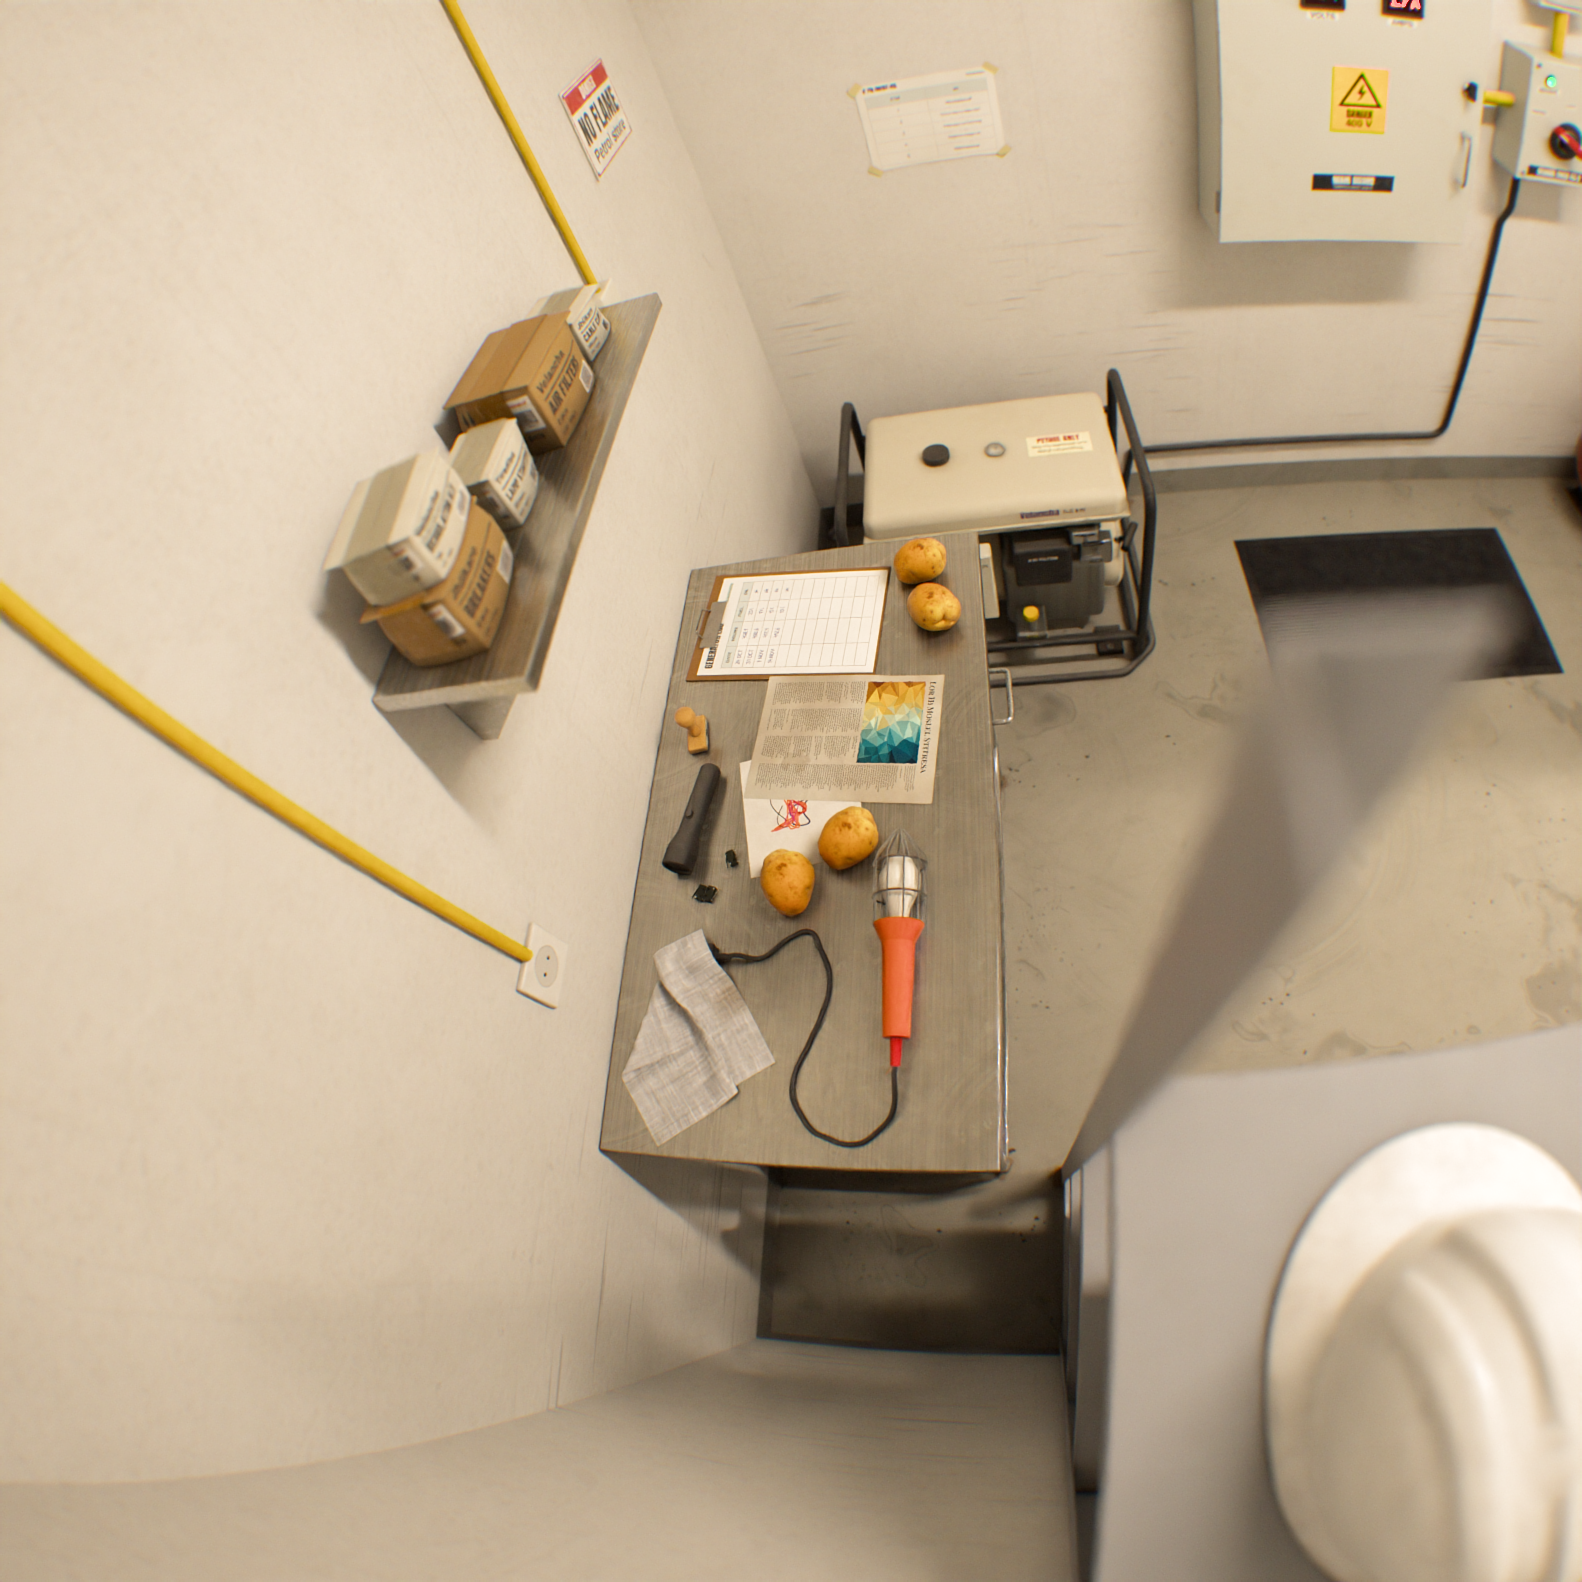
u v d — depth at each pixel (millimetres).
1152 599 2233
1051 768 2064
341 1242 590
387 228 727
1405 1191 336
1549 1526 151
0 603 363
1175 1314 355
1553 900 1511
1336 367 1915
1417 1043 1483
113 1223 391
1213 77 1229
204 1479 369
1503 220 1375
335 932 655
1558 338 1628
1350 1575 234
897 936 1018
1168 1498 302
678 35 1367
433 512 632
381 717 738
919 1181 1654
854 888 1125
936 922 1070
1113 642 2178
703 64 1427
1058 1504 578
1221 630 2125
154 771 492
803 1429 849
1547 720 1715
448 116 806
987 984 1011
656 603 1372
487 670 695
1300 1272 339
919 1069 980
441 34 767
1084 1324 679
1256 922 113
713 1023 1076
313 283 635
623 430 1281
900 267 1857
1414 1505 195
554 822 1025
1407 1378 236
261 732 595
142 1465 330
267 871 589
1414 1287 269
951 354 2071
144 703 472
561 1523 488
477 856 867
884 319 1994
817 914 1120
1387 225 1378
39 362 380
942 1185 1638
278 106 551
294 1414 481
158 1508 298
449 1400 660
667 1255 1173
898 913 1042
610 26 1229
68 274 388
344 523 638
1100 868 1901
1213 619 2149
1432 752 1784
